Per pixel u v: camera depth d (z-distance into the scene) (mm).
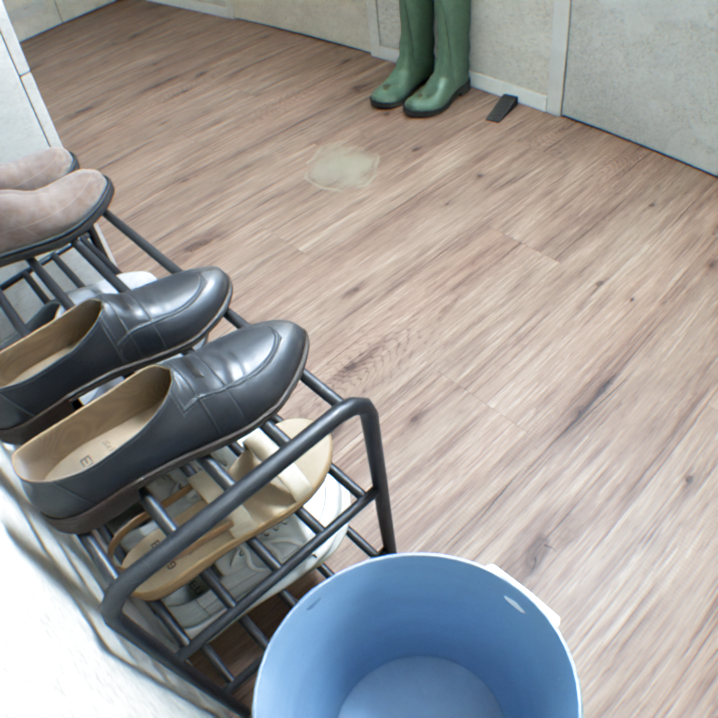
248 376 484
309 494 605
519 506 871
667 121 1360
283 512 592
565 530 837
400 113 1678
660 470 878
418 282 1205
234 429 480
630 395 974
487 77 1693
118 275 814
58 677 290
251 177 1532
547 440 938
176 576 549
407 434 975
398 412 1005
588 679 699
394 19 1816
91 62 2325
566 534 833
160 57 2231
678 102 1308
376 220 1352
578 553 812
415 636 705
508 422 969
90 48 2460
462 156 1495
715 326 1049
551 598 775
